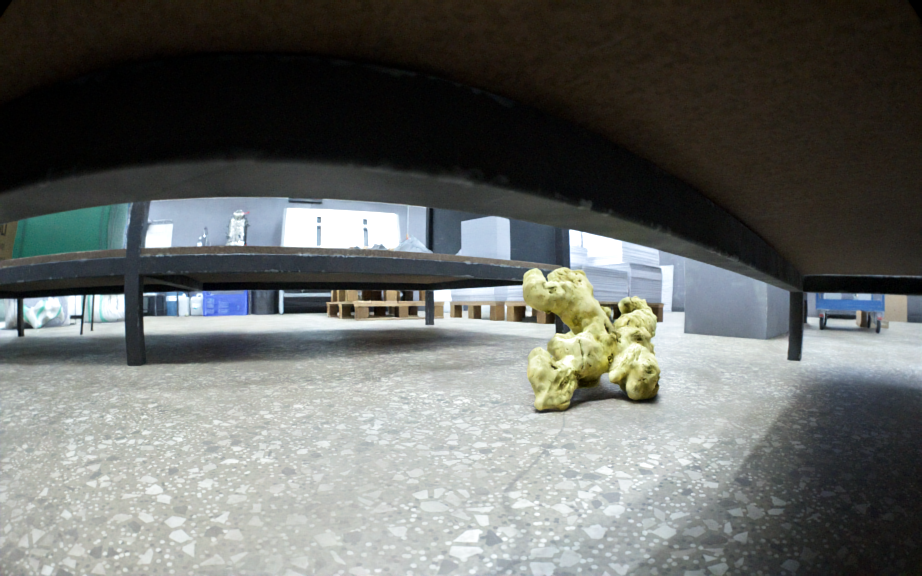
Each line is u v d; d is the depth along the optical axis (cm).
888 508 6.0
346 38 7.7
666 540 13.7
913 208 7.2
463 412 39.5
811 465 15.5
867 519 6.8
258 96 7.6
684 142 13.2
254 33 6.5
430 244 198.1
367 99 9.2
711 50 6.4
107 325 164.9
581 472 23.4
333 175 9.9
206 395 39.2
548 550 14.8
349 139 9.0
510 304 239.8
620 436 29.7
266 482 20.3
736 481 17.5
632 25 6.6
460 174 10.8
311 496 19.5
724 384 44.3
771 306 103.0
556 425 34.2
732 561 10.3
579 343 43.3
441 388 51.2
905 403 15.7
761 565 9.1
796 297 54.7
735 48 5.8
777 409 29.2
